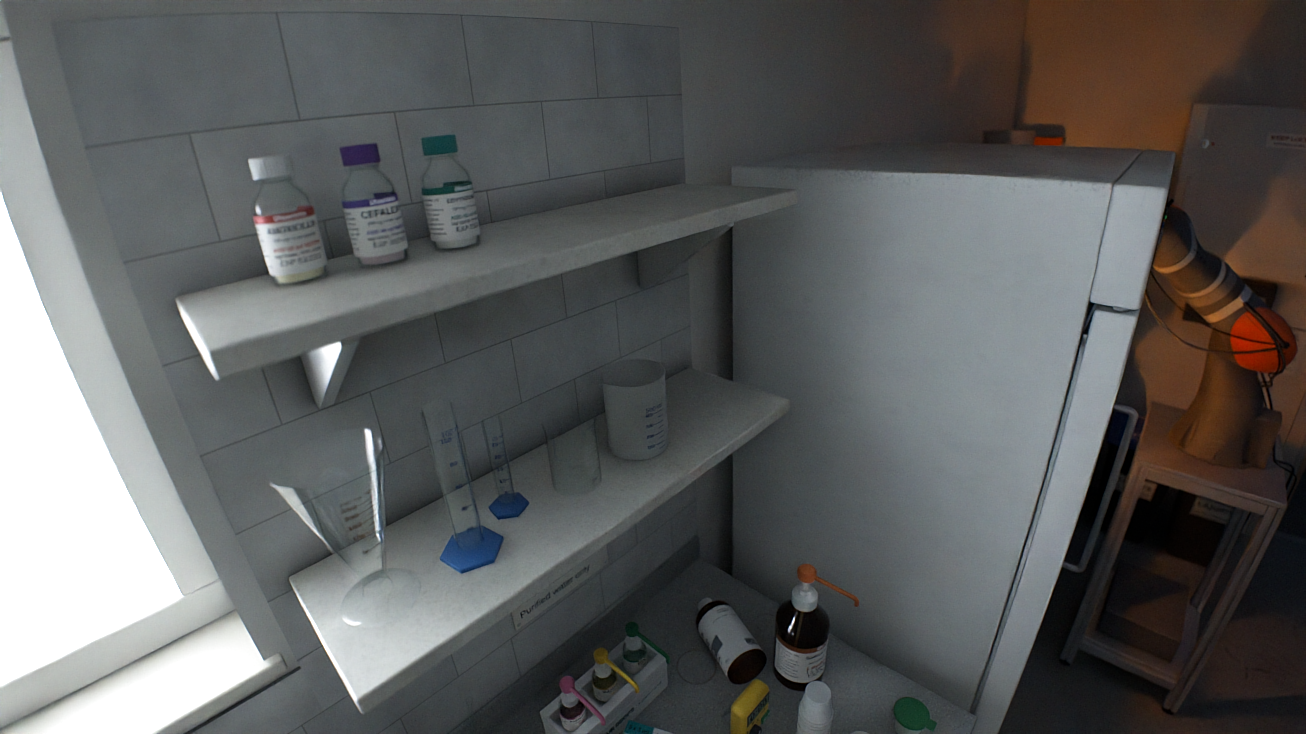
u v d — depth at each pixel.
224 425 0.544
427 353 0.691
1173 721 1.585
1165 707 1.611
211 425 0.535
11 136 0.450
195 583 0.659
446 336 0.704
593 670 0.937
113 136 0.428
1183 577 2.108
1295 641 1.732
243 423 0.557
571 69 0.741
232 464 0.557
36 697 0.542
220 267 0.511
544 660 0.978
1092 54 2.176
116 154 0.432
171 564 0.635
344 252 0.592
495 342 0.759
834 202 0.852
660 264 0.881
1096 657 1.851
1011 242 0.695
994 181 0.686
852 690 0.939
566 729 0.865
